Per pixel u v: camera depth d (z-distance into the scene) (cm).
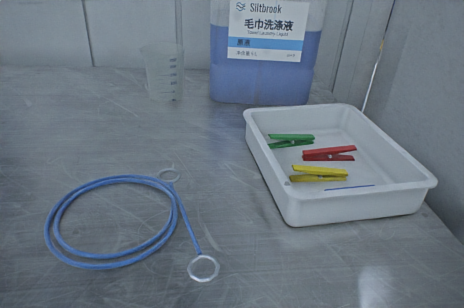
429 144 69.8
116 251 36.6
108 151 51.5
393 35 82.5
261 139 46.8
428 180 41.2
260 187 46.3
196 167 49.3
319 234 40.0
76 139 53.7
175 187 45.4
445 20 65.8
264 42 60.4
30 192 43.4
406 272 36.4
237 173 48.6
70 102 63.6
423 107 71.6
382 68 87.1
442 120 66.3
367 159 52.4
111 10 76.0
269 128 56.1
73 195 42.5
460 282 35.9
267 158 43.2
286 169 49.3
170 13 77.6
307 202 38.4
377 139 50.3
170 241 37.9
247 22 58.7
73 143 52.7
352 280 35.2
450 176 64.3
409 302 33.6
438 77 67.4
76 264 34.6
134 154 51.2
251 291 33.5
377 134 50.2
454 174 63.3
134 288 33.2
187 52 82.4
